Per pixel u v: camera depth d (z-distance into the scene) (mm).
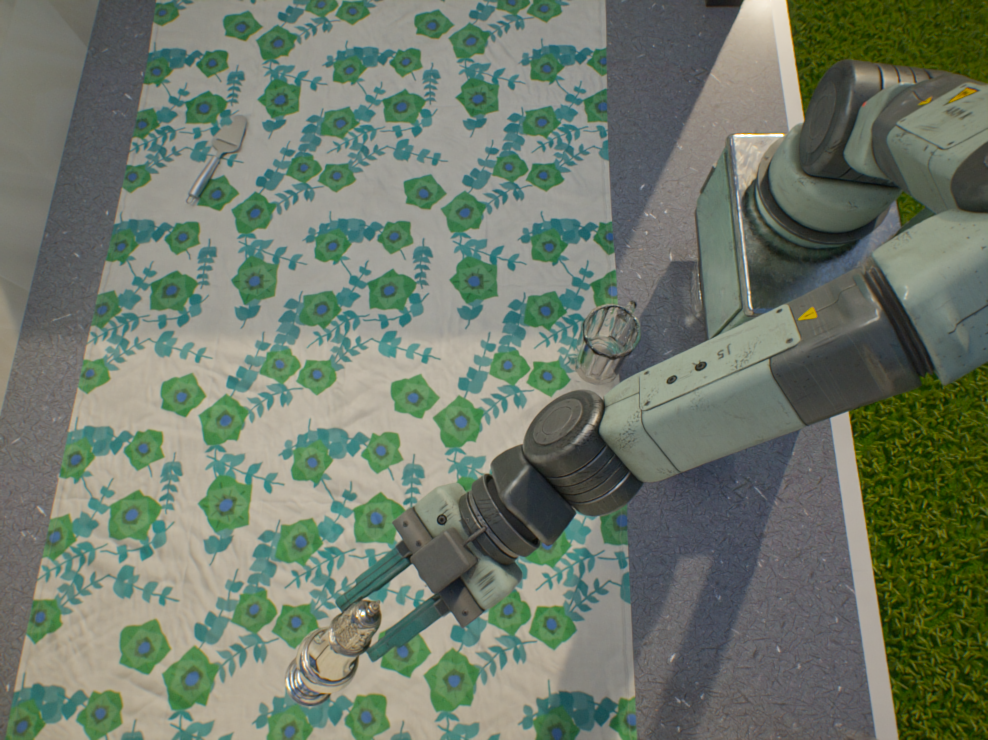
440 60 1162
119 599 904
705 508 925
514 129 1117
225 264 1052
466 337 1007
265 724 854
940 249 335
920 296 327
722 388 383
